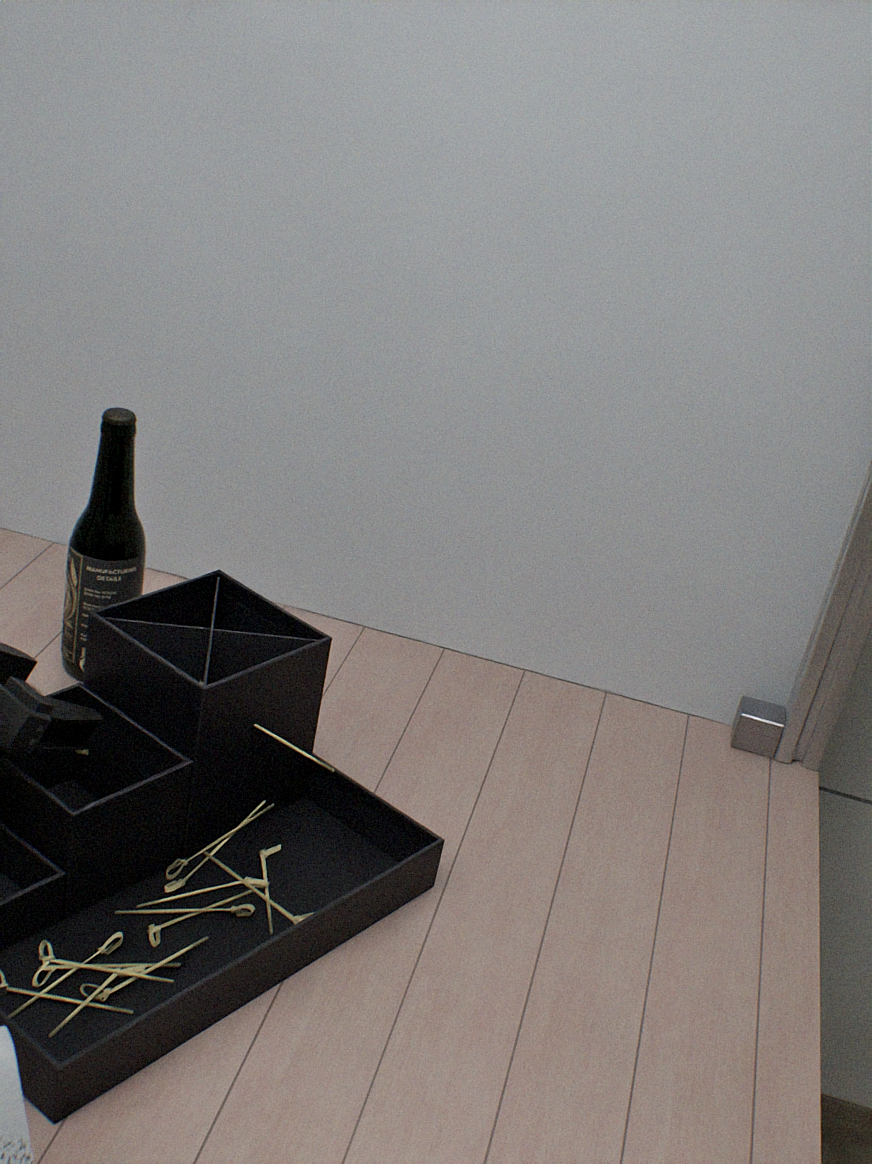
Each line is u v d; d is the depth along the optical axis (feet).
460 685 4.315
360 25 3.742
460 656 4.463
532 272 3.929
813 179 3.684
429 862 3.409
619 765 4.100
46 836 3.093
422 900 3.435
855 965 5.092
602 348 3.982
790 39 3.555
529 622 4.391
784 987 3.407
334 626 4.478
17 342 4.327
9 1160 1.923
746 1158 2.931
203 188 4.010
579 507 4.197
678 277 3.858
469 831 3.702
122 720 3.349
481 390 4.103
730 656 4.307
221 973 2.909
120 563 3.779
